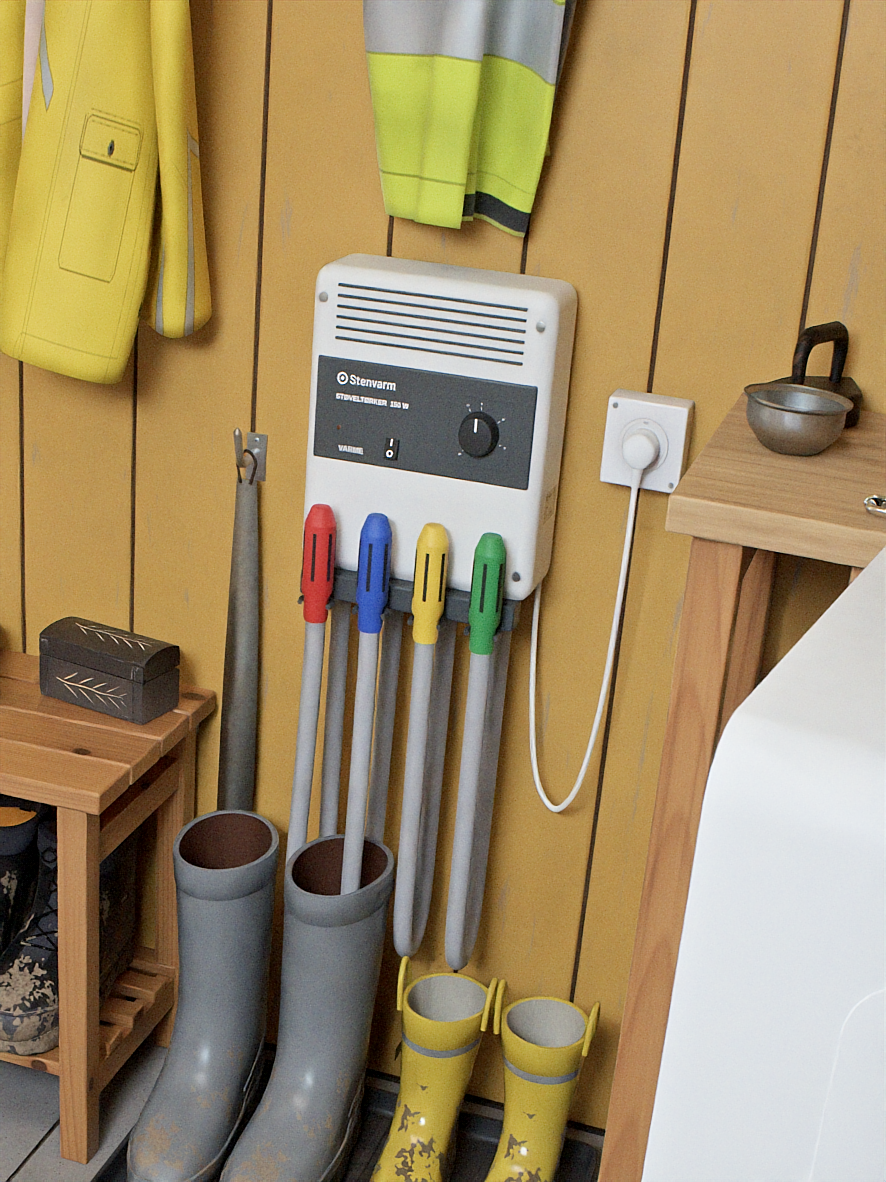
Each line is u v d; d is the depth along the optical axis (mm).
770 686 1087
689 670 1585
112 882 2227
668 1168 1145
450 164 1775
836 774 1009
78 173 1831
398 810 2222
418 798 2034
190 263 1903
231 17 1889
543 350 1817
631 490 1958
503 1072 2107
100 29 1783
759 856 1034
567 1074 2056
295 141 1923
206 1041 2149
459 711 2140
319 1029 2106
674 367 1886
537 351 1818
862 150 1729
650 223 1832
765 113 1747
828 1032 1055
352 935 2056
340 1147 2147
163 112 1782
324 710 2201
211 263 2014
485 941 2256
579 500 1983
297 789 2084
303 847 2117
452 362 1853
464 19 1707
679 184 1805
